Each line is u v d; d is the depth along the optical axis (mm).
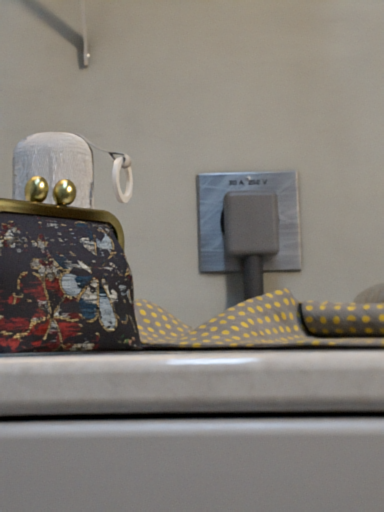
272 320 503
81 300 435
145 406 379
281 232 1172
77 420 385
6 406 381
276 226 1134
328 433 371
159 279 1179
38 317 415
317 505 368
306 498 368
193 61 1209
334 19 1207
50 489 374
